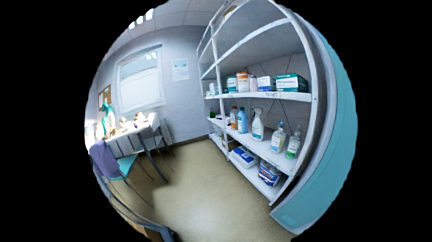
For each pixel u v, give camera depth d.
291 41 0.219
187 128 1.635
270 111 0.803
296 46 0.246
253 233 0.247
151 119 0.759
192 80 1.425
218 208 0.533
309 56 0.122
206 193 0.697
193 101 1.548
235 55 0.547
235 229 0.319
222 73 1.131
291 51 0.332
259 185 0.608
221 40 0.684
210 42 0.706
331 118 0.094
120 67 0.660
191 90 1.473
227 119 1.082
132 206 0.287
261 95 0.404
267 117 0.860
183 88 1.400
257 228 0.285
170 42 0.969
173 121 1.481
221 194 0.678
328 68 0.057
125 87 0.920
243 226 0.335
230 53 0.509
